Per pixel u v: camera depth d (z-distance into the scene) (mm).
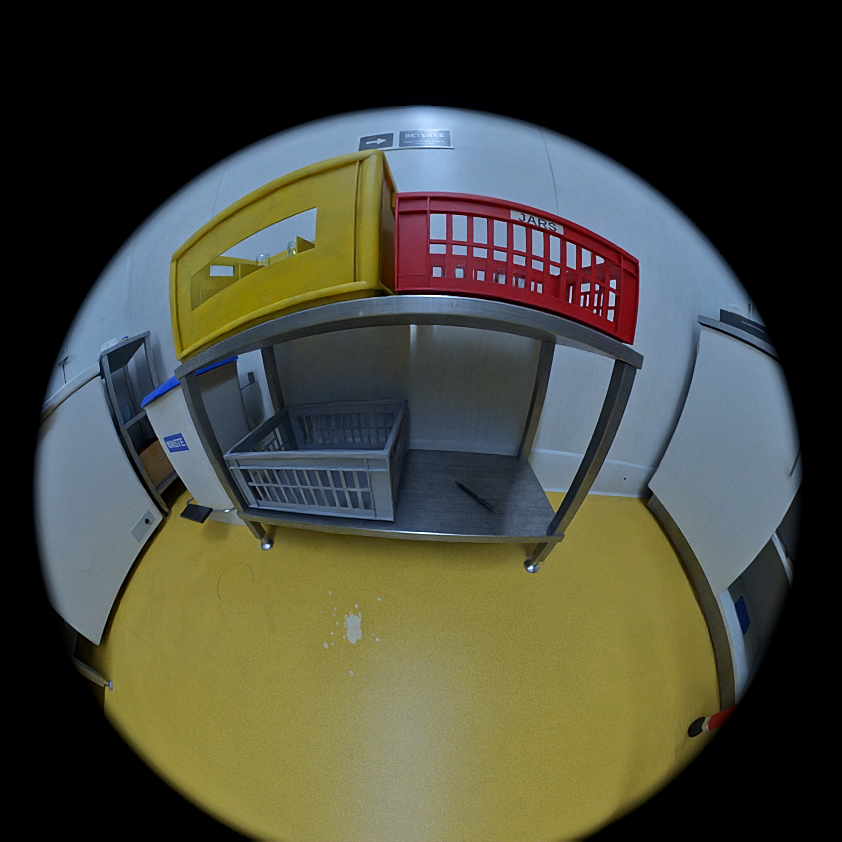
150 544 483
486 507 499
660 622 314
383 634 418
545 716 242
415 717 277
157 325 308
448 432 709
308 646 377
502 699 294
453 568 553
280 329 204
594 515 685
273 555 557
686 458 427
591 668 299
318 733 225
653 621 327
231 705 210
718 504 259
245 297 168
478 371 569
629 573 475
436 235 309
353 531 457
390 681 337
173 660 218
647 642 289
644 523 631
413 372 589
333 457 361
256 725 196
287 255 287
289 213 88
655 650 258
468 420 675
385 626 433
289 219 220
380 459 366
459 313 195
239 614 399
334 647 385
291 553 569
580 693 260
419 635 419
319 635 402
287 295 181
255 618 403
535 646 376
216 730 135
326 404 584
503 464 641
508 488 553
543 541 440
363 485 539
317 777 136
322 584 504
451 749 218
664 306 229
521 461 658
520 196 162
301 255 143
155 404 289
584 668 305
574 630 387
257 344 261
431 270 339
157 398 274
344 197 86
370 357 563
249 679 279
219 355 213
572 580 496
